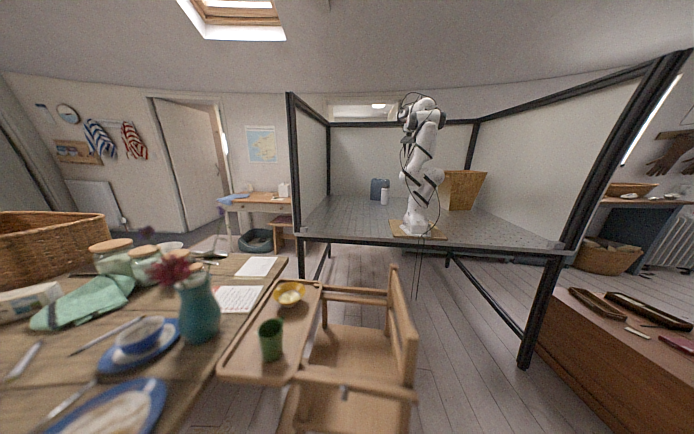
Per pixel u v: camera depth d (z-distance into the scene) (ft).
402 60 6.878
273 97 8.625
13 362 2.160
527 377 4.411
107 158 10.231
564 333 4.369
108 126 9.700
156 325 2.198
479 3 5.522
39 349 2.246
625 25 6.341
